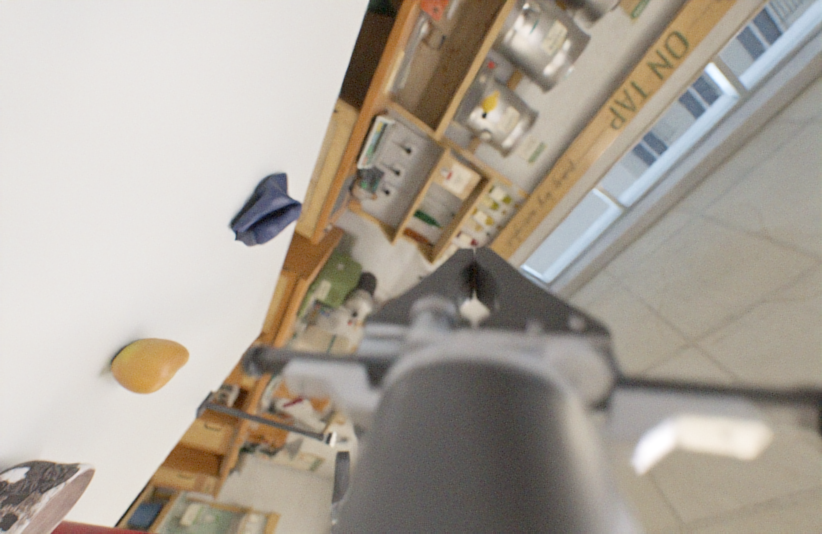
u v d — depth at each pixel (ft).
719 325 4.191
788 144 4.447
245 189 1.372
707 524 3.431
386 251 6.455
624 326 5.492
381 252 6.472
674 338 4.641
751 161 4.809
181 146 0.857
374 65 4.448
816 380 3.197
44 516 0.840
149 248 0.937
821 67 4.435
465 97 3.895
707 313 4.393
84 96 0.558
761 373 3.599
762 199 4.425
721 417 0.193
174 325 1.352
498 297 0.379
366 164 3.860
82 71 0.535
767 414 0.203
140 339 1.140
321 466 13.054
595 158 5.034
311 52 1.340
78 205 0.649
